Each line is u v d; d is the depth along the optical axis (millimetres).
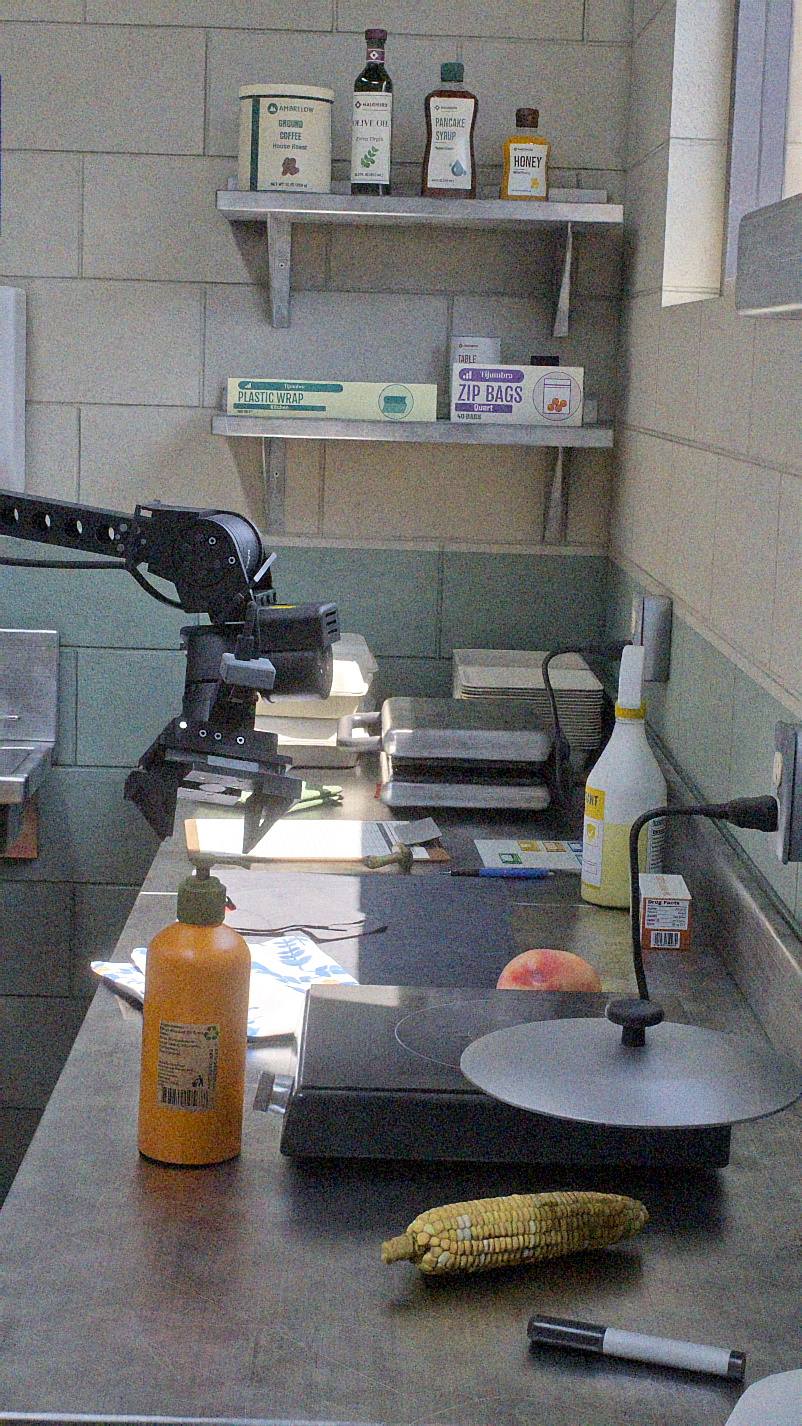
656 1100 1382
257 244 3680
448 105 3489
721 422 2590
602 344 3712
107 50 3629
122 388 3714
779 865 2149
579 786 3118
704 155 3129
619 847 2525
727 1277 1516
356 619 3779
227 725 1720
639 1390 1344
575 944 2378
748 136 3087
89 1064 1924
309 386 3484
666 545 3035
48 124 3646
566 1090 1396
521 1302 1465
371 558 3763
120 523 1754
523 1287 1489
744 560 2403
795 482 2128
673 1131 1690
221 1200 1625
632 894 1931
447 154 3503
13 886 3844
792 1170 1724
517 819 3019
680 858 2658
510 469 3742
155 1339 1392
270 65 3636
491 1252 1496
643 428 3331
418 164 3663
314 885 2585
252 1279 1487
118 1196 1626
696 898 2523
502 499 3750
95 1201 1614
